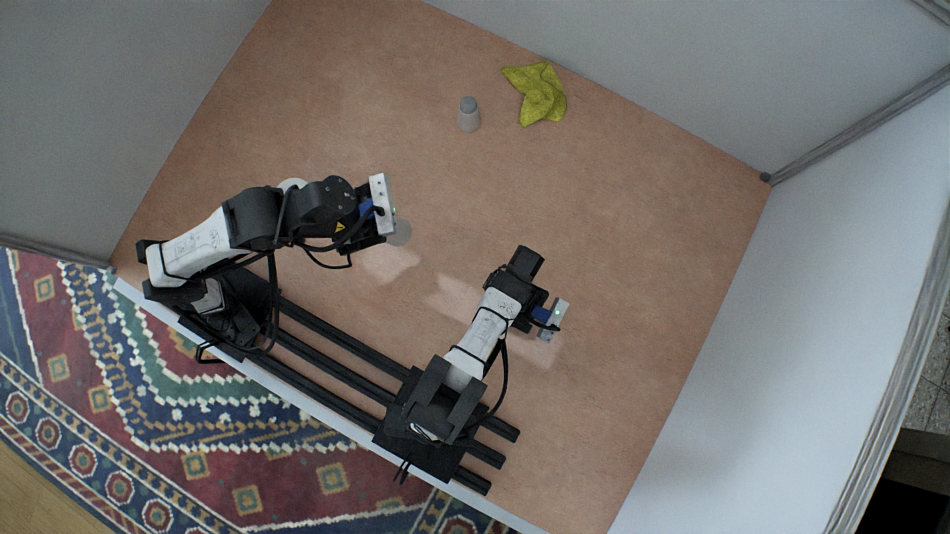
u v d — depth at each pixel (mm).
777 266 1041
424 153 1295
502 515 1184
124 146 1140
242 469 1935
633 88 1248
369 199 786
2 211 894
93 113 1006
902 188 721
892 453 1366
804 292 885
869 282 709
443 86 1317
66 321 2017
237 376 1981
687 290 1243
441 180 1285
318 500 1918
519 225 1268
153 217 1284
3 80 769
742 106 1086
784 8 786
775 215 1173
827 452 624
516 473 1194
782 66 910
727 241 1257
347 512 1912
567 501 1183
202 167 1299
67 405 1972
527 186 1281
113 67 994
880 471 521
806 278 901
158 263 751
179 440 1951
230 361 1237
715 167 1282
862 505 518
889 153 798
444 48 1332
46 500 1924
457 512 1907
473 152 1293
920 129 730
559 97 1307
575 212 1271
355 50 1335
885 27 697
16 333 2014
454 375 792
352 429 1214
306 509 1914
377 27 1343
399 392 1185
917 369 535
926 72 719
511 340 1233
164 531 1903
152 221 1283
